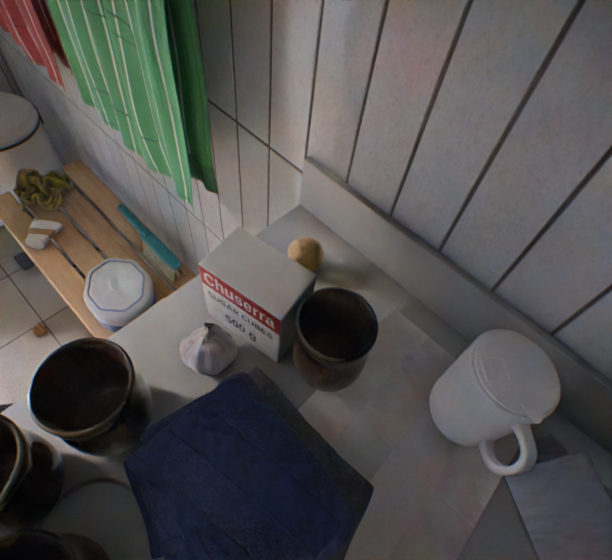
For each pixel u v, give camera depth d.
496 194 0.344
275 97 0.474
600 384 0.363
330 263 0.493
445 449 0.384
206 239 0.907
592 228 0.304
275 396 0.358
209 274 0.360
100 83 0.591
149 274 1.011
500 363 0.310
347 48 0.367
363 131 0.408
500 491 0.370
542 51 0.264
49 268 0.986
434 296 0.454
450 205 0.384
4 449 0.323
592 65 0.250
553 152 0.293
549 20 0.252
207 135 0.517
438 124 0.345
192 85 0.469
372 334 0.347
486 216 0.363
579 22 0.243
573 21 0.245
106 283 0.891
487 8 0.272
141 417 0.326
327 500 0.300
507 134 0.310
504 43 0.277
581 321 0.354
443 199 0.386
